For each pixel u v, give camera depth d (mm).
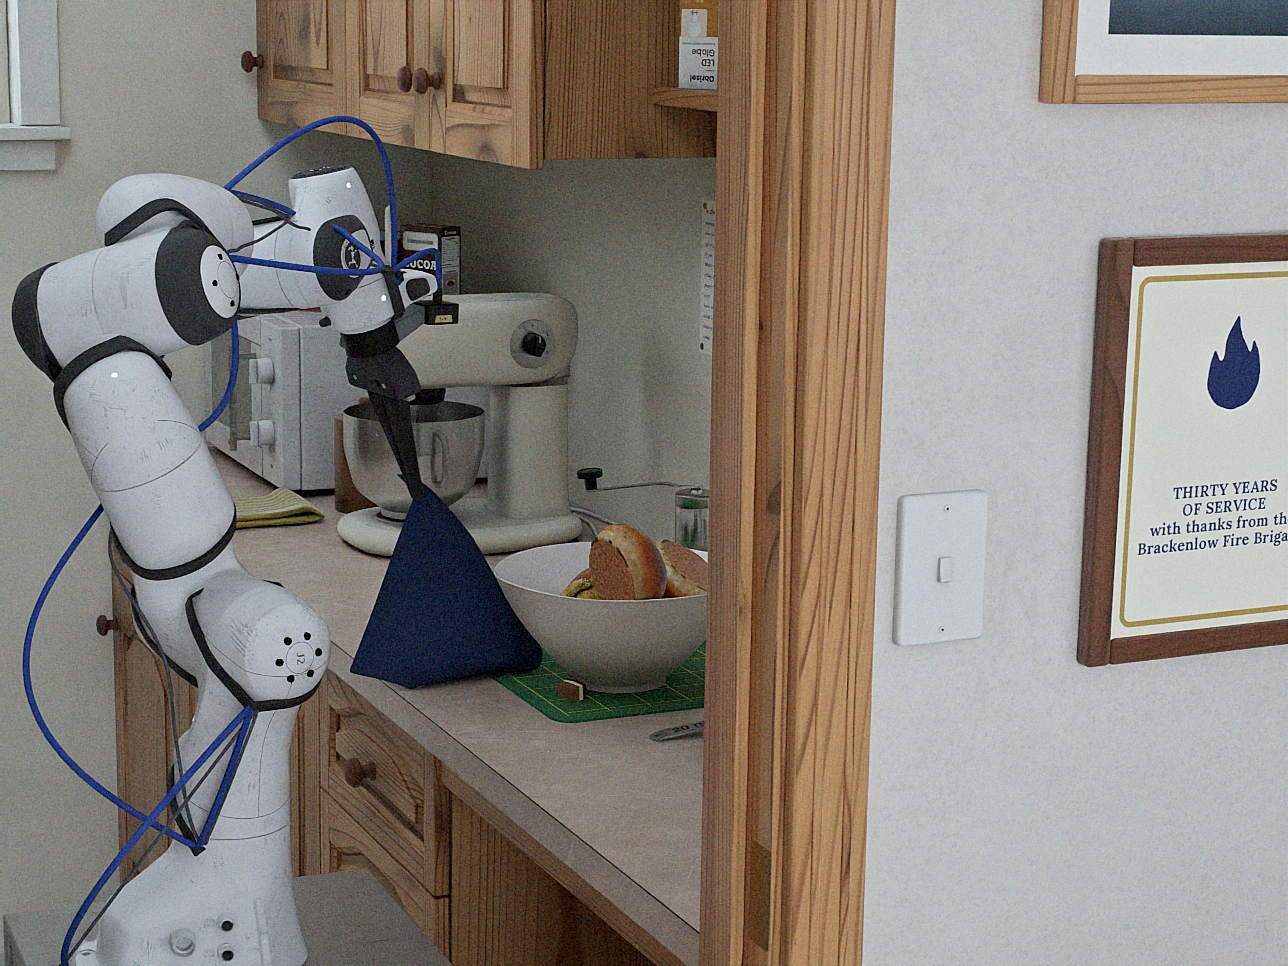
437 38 3318
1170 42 1845
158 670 3915
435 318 2784
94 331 2227
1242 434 1941
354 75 3652
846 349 1773
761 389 1810
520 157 3074
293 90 3940
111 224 2298
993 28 1795
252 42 4117
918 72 1776
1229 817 2028
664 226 3432
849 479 1794
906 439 1829
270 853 2352
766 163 1779
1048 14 1802
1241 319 1919
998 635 1897
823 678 1814
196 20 4071
